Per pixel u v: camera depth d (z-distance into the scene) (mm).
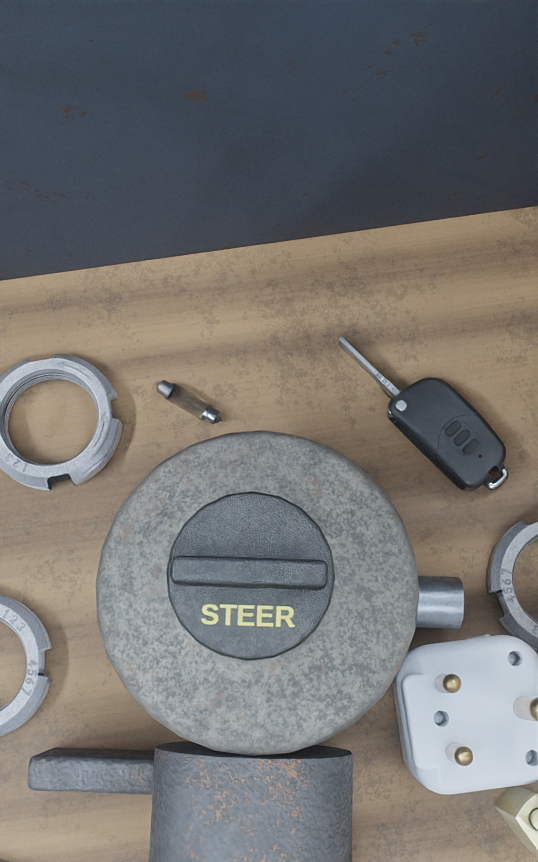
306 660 329
